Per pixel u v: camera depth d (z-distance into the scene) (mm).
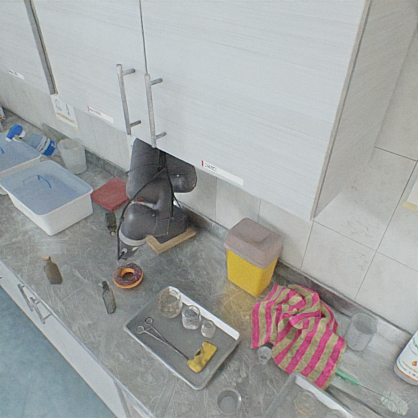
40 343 2008
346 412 908
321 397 947
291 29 518
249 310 1174
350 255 1057
